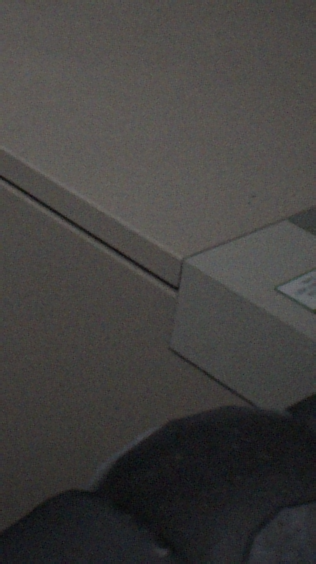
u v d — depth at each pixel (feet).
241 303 2.033
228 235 2.208
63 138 2.479
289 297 2.034
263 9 3.224
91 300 2.317
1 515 2.690
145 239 2.184
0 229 2.474
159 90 2.721
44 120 2.541
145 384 2.256
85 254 2.303
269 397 2.029
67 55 2.842
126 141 2.493
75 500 0.355
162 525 0.341
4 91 2.644
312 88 2.808
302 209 2.316
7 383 2.567
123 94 2.686
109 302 2.281
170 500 0.346
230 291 2.046
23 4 3.095
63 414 2.451
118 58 2.854
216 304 2.075
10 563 0.337
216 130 2.574
